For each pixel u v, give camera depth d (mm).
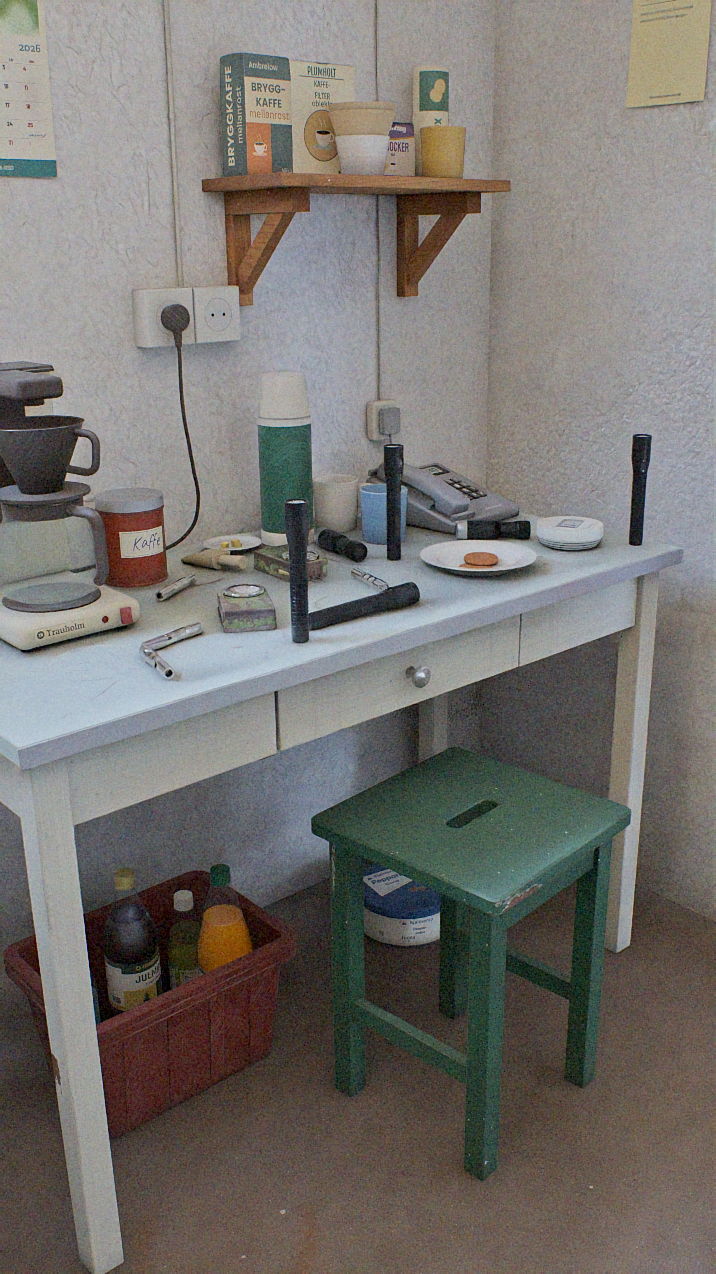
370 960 2032
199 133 1720
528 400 2193
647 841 2213
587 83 1933
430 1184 1540
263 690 1313
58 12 1536
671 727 2109
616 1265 1408
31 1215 1493
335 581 1658
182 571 1718
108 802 1254
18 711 1212
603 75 1906
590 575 1675
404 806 1599
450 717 2428
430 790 1645
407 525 1974
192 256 1764
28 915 1855
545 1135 1623
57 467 1383
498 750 2473
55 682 1291
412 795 1631
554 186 2034
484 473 2316
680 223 1863
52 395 1365
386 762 2331
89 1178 1350
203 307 1753
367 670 1466
